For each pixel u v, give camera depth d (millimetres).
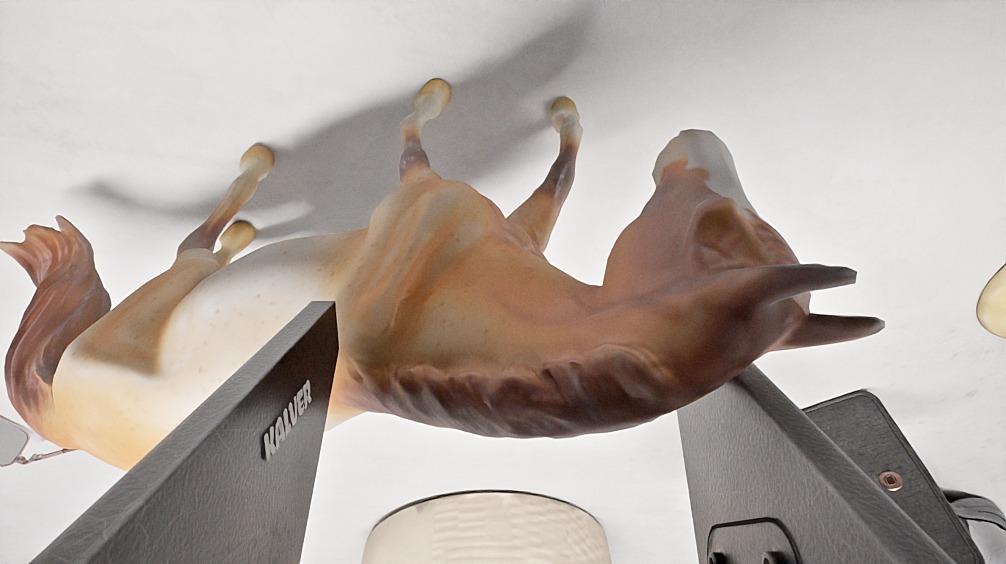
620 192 229
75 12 179
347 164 218
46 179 220
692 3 181
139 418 120
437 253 112
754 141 215
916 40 190
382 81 196
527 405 82
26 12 179
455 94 200
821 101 204
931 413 342
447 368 98
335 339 106
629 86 199
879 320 68
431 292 108
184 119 204
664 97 202
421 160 161
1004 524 413
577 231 242
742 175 225
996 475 395
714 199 77
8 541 435
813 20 185
